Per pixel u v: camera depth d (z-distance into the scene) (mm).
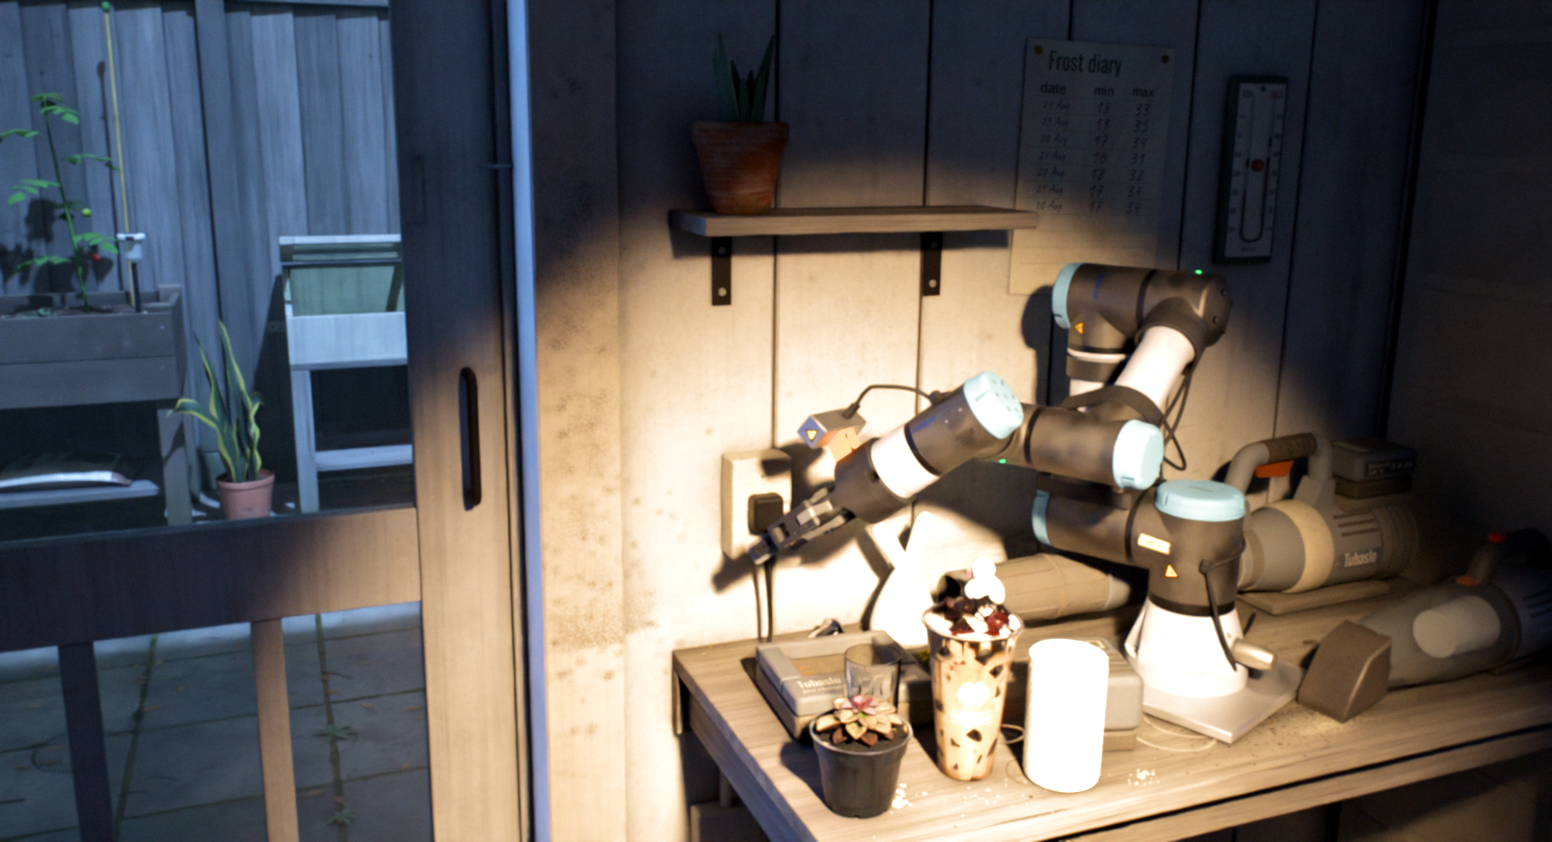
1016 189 1486
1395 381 1744
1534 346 1545
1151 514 1328
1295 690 1331
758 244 1382
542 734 1409
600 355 1315
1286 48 1592
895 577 1441
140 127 4415
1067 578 1431
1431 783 1733
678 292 1359
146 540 1296
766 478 1400
